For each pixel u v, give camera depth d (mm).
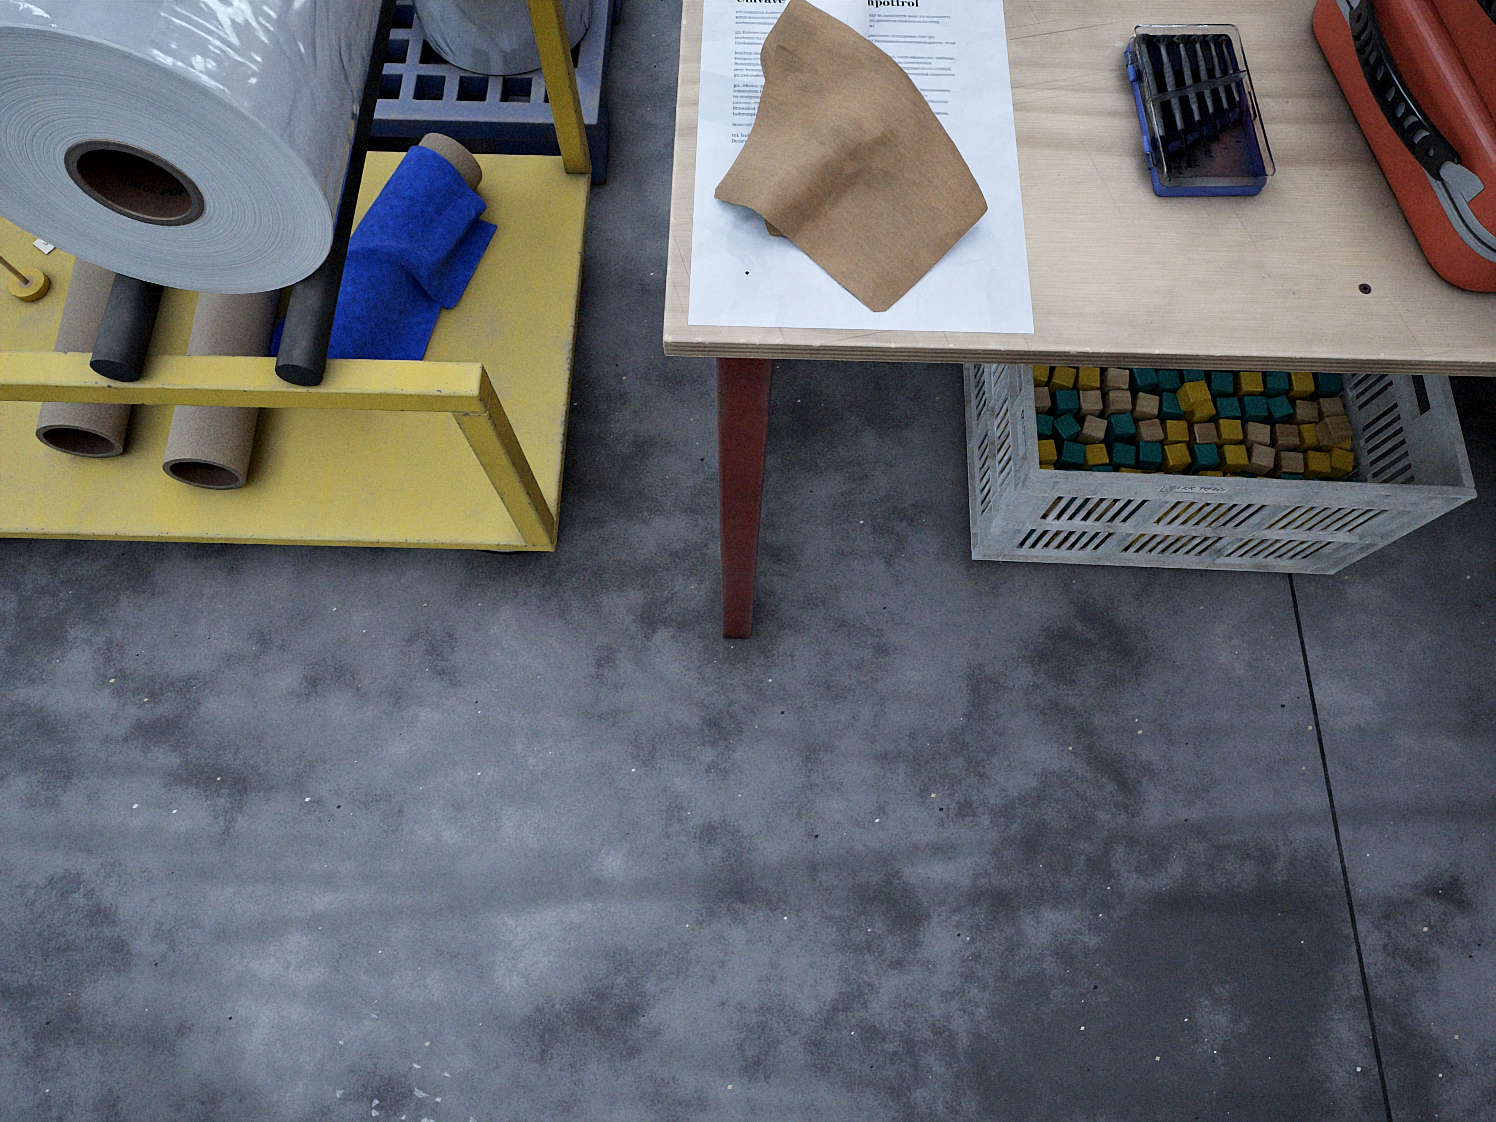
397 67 1500
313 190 724
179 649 1322
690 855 1234
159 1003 1170
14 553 1368
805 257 591
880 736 1289
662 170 1610
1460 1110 1142
